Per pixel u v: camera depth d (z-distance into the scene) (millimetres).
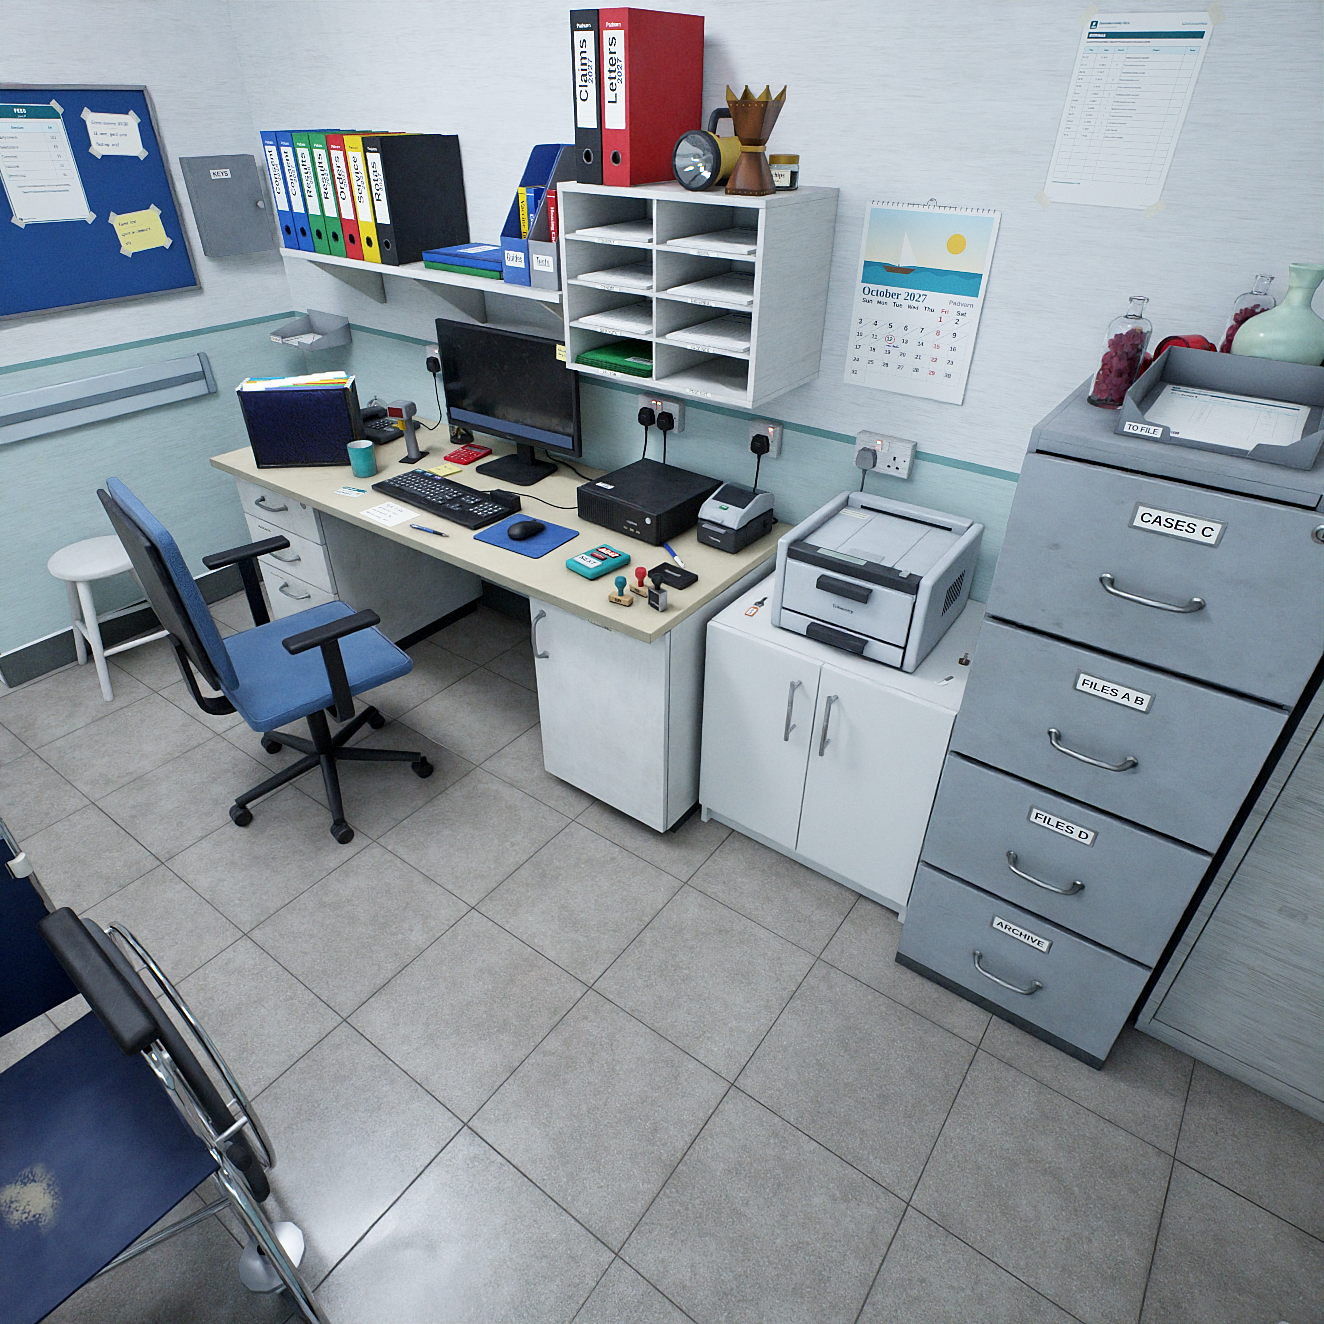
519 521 2373
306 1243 1545
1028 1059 1850
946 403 1988
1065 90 1594
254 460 2753
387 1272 1508
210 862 2300
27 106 2458
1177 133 1527
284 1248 1350
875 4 1713
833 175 1908
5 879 1215
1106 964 1665
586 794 2534
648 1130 1717
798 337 1988
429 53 2404
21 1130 1224
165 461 3122
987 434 1965
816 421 2208
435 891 2224
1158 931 1563
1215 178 1524
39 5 2419
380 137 2275
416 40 2411
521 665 3098
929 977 2008
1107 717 1435
